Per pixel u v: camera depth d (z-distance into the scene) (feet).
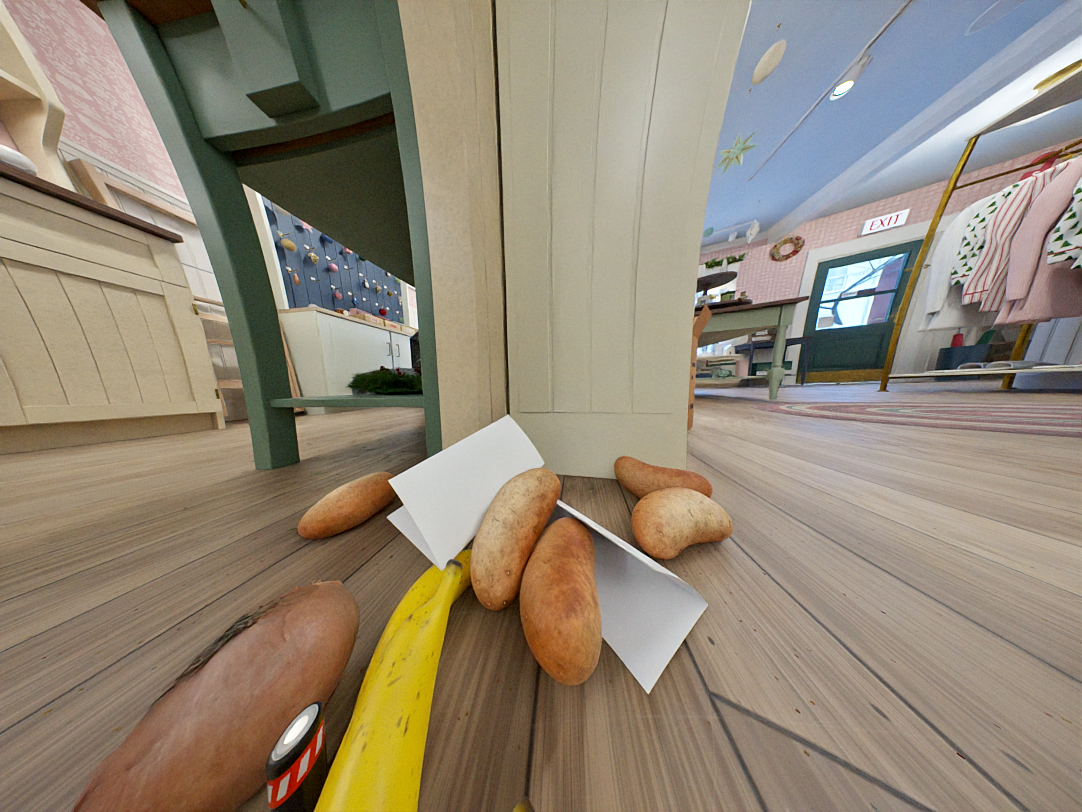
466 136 1.115
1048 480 1.755
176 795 0.394
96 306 3.493
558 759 0.464
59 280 3.374
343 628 0.519
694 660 0.595
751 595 0.761
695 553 0.907
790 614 0.722
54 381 3.310
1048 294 6.462
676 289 1.341
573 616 0.466
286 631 0.470
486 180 1.366
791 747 0.507
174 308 3.873
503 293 1.657
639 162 1.341
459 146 1.113
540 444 1.660
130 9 1.729
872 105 9.046
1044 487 1.657
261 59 1.529
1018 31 8.451
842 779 0.491
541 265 1.523
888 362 7.920
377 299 8.576
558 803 0.432
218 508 1.427
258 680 0.434
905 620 0.759
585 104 1.382
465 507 0.812
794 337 14.435
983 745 0.570
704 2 1.248
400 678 0.399
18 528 1.491
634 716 0.509
